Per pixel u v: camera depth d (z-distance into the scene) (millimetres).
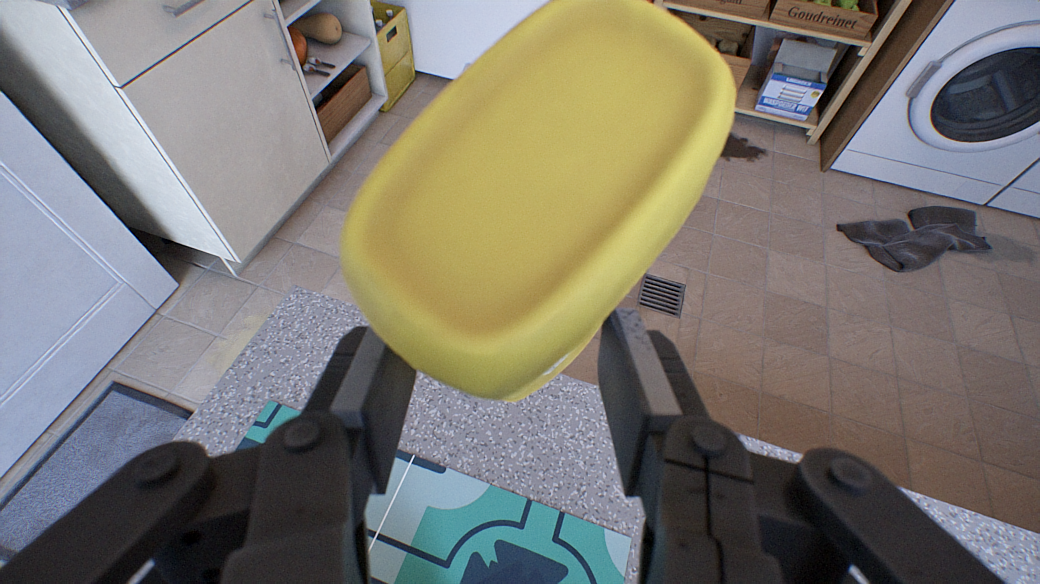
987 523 391
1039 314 1647
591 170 69
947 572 56
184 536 66
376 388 84
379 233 67
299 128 1575
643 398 83
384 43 1962
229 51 1238
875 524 61
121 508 62
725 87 70
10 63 1077
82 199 1197
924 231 1841
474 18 1985
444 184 69
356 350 100
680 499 64
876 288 1683
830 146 2016
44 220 1144
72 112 1149
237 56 1266
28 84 1119
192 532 66
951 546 59
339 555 52
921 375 1491
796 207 1903
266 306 1538
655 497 78
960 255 1791
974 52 1527
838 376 1477
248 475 72
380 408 86
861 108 1832
